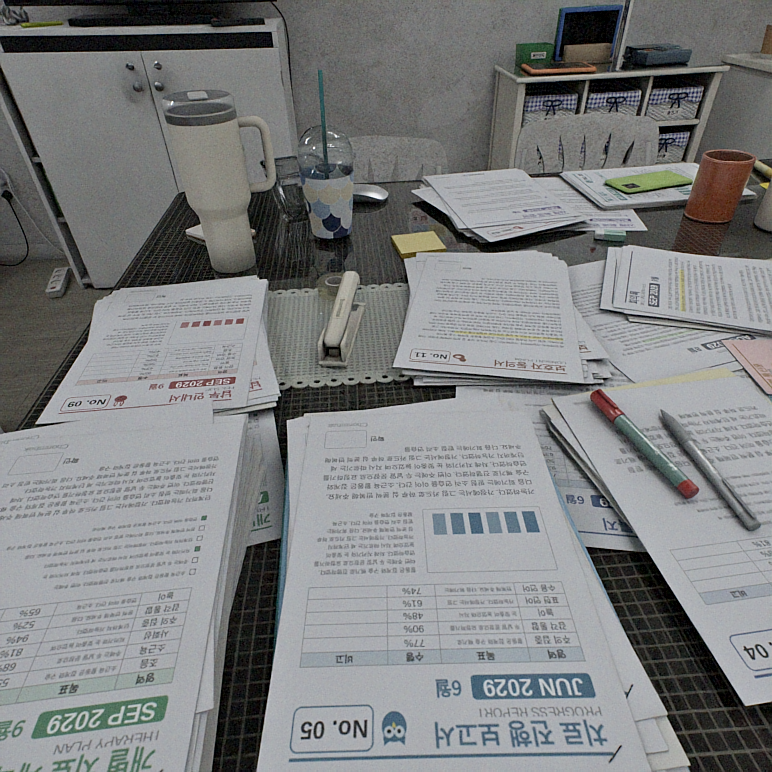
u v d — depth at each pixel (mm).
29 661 341
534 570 382
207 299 752
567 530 408
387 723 309
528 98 2076
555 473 497
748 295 728
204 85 1933
